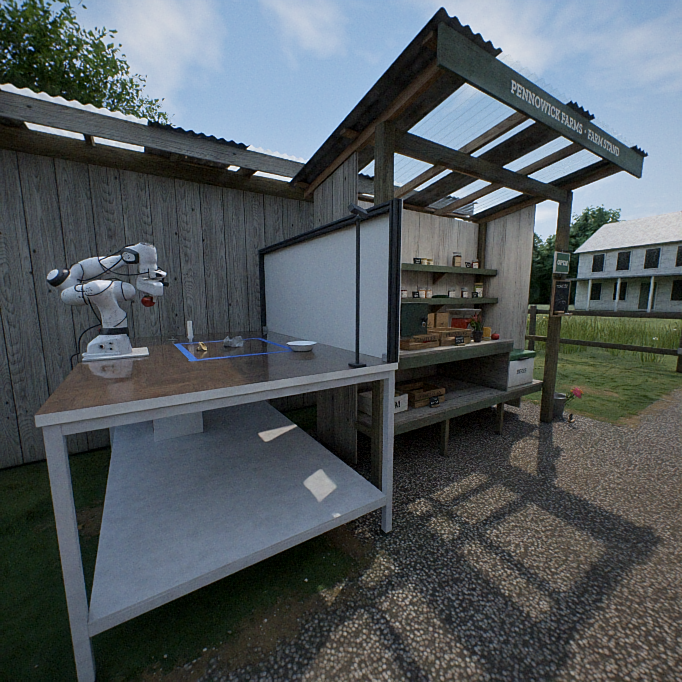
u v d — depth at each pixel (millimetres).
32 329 2319
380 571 1460
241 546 1305
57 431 904
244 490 1684
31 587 1387
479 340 2601
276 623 1228
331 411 2495
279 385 1238
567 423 3157
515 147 2265
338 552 1572
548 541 1636
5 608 1293
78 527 1738
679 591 1357
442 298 3031
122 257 1783
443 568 1475
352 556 1544
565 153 2261
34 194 2243
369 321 1725
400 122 1906
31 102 2008
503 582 1402
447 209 3120
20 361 2305
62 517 933
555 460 2444
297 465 1932
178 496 1635
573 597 1331
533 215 3142
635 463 2397
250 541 1332
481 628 1208
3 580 1421
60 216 2342
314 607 1291
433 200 3070
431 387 2672
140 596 1088
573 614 1260
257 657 1112
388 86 1609
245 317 3134
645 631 1196
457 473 2269
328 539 1653
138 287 1910
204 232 2850
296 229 3309
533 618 1245
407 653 1124
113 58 11291
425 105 1767
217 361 1591
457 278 3477
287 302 2625
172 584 1133
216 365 1498
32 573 1457
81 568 991
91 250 2445
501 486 2111
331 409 2493
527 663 1092
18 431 2344
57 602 1318
